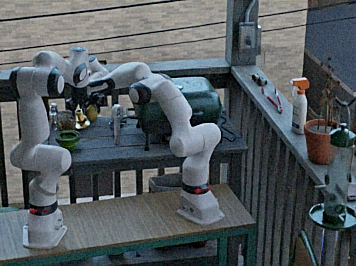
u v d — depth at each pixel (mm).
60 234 3391
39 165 3264
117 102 4263
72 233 3417
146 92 3542
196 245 4196
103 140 3951
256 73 4168
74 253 3311
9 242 3348
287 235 3682
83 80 3645
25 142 3214
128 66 3665
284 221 3649
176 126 3451
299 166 3404
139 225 3482
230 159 3929
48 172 3269
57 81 3132
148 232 3429
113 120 4182
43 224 3324
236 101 4358
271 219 3928
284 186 3607
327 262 3167
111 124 4123
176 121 3461
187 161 3521
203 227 3470
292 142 3384
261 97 3856
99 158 3766
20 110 3133
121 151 3838
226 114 4268
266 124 3863
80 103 4071
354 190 2960
